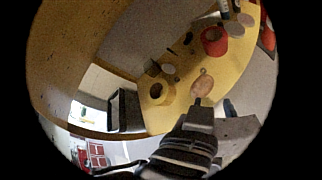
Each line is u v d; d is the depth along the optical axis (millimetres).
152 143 608
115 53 434
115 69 492
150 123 312
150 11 347
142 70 571
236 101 307
